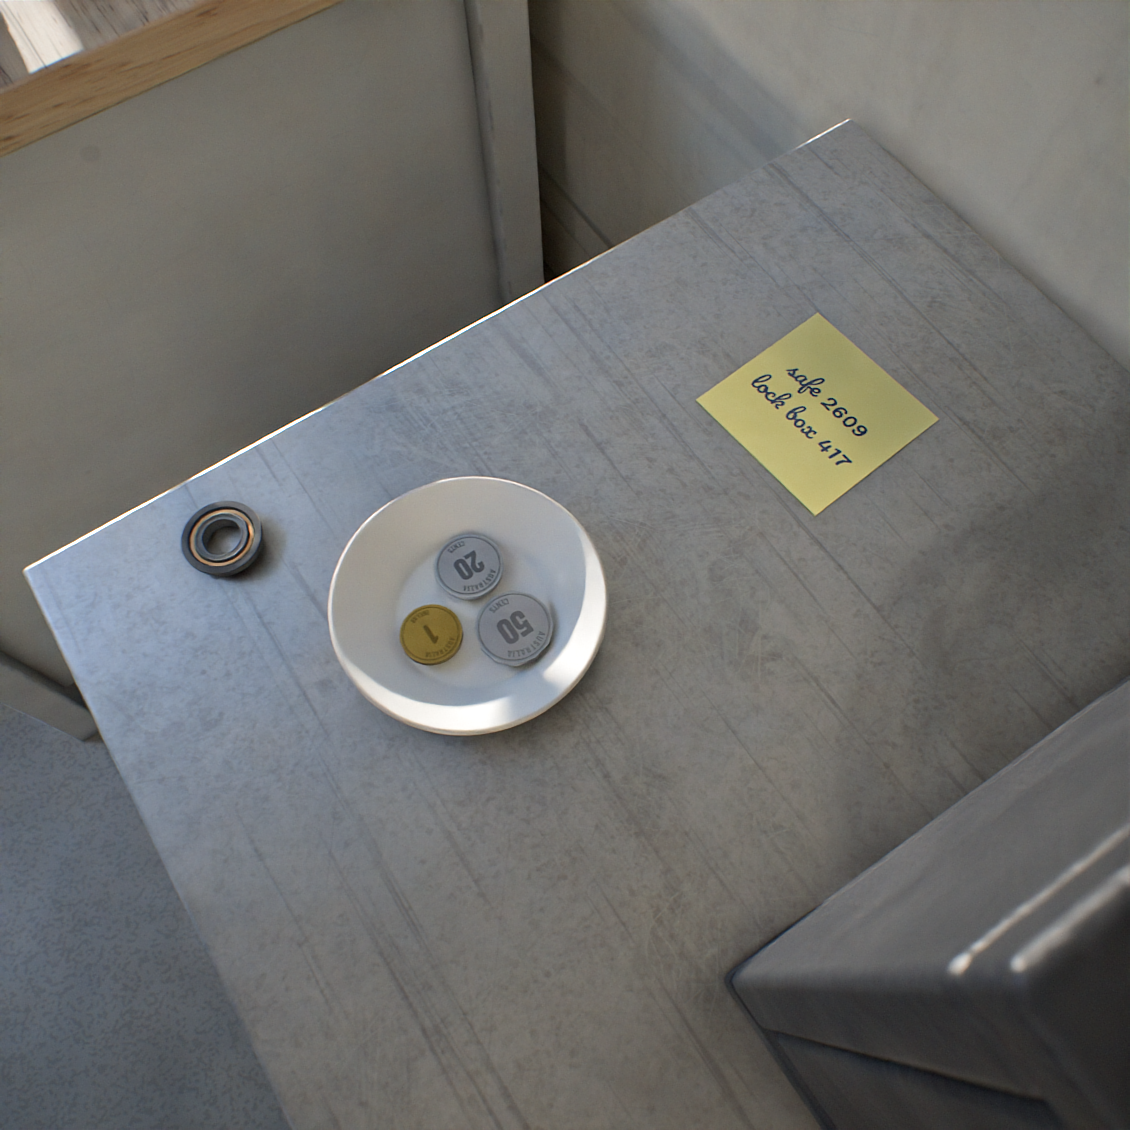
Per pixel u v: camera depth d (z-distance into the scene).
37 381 0.701
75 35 0.510
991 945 0.122
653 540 0.407
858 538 0.405
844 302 0.452
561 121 0.805
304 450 0.429
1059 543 0.401
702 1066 0.329
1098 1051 0.106
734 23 0.553
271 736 0.379
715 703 0.379
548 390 0.438
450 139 0.742
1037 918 0.120
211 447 0.867
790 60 0.530
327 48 0.623
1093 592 0.392
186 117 0.606
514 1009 0.338
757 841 0.358
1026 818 0.204
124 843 1.074
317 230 0.738
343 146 0.691
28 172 0.577
